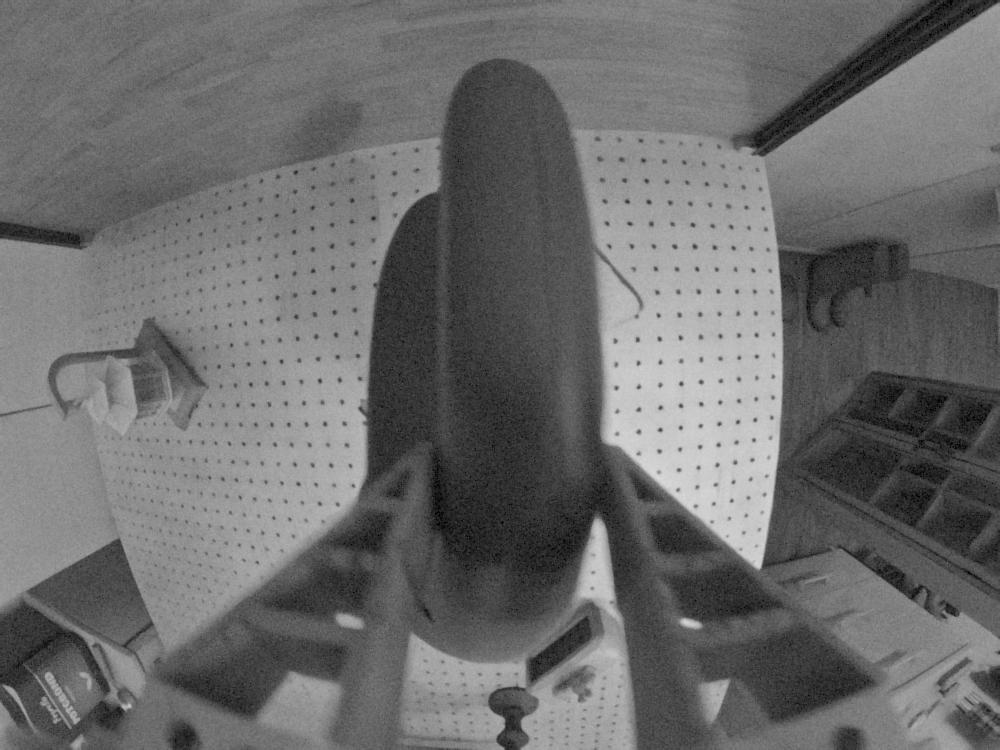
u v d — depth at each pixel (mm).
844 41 172
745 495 426
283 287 420
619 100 326
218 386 435
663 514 69
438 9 198
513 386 70
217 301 424
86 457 628
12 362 435
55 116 162
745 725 786
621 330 412
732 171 389
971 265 848
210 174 374
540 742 478
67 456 571
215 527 456
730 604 56
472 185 82
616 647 375
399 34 220
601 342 81
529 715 471
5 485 391
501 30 226
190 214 415
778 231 947
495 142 84
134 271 425
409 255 158
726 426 418
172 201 413
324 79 258
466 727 478
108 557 758
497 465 70
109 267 426
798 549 1259
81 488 599
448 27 219
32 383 487
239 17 162
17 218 269
